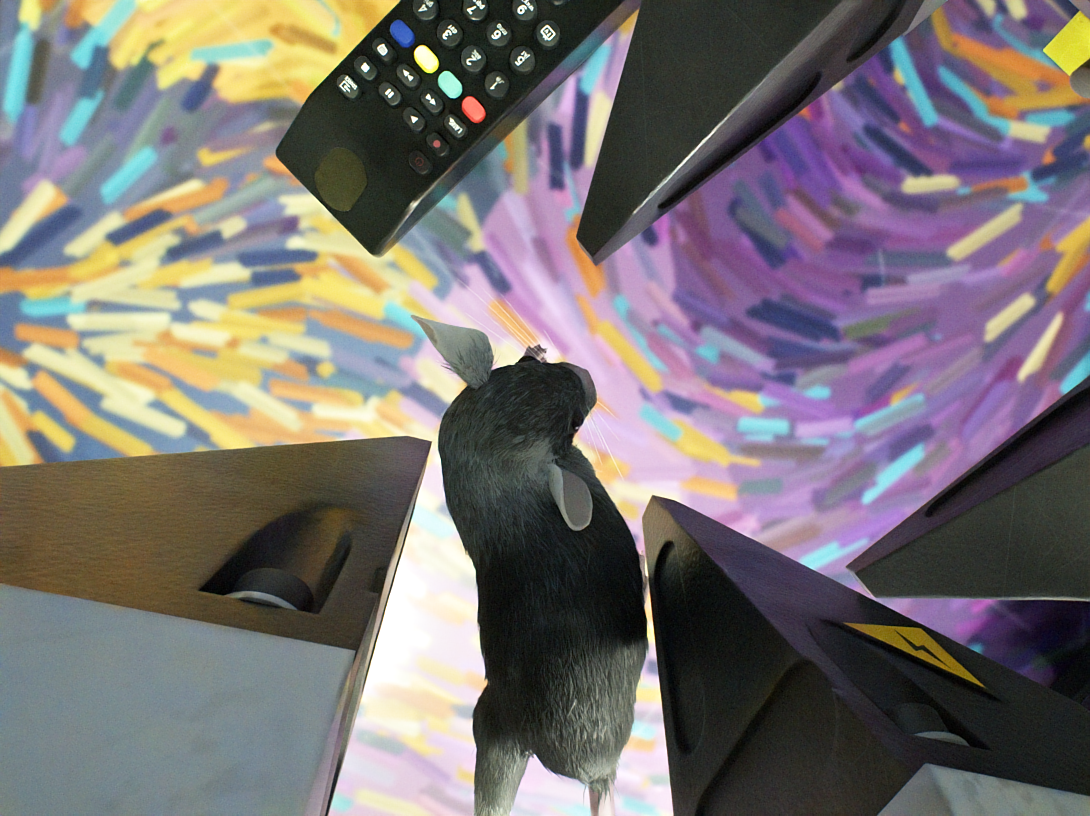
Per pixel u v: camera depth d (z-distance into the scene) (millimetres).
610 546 89
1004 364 242
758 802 60
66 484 52
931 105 236
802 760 55
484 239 229
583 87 228
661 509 101
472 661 236
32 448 223
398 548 68
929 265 239
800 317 237
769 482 239
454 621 235
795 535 241
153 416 225
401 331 228
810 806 51
